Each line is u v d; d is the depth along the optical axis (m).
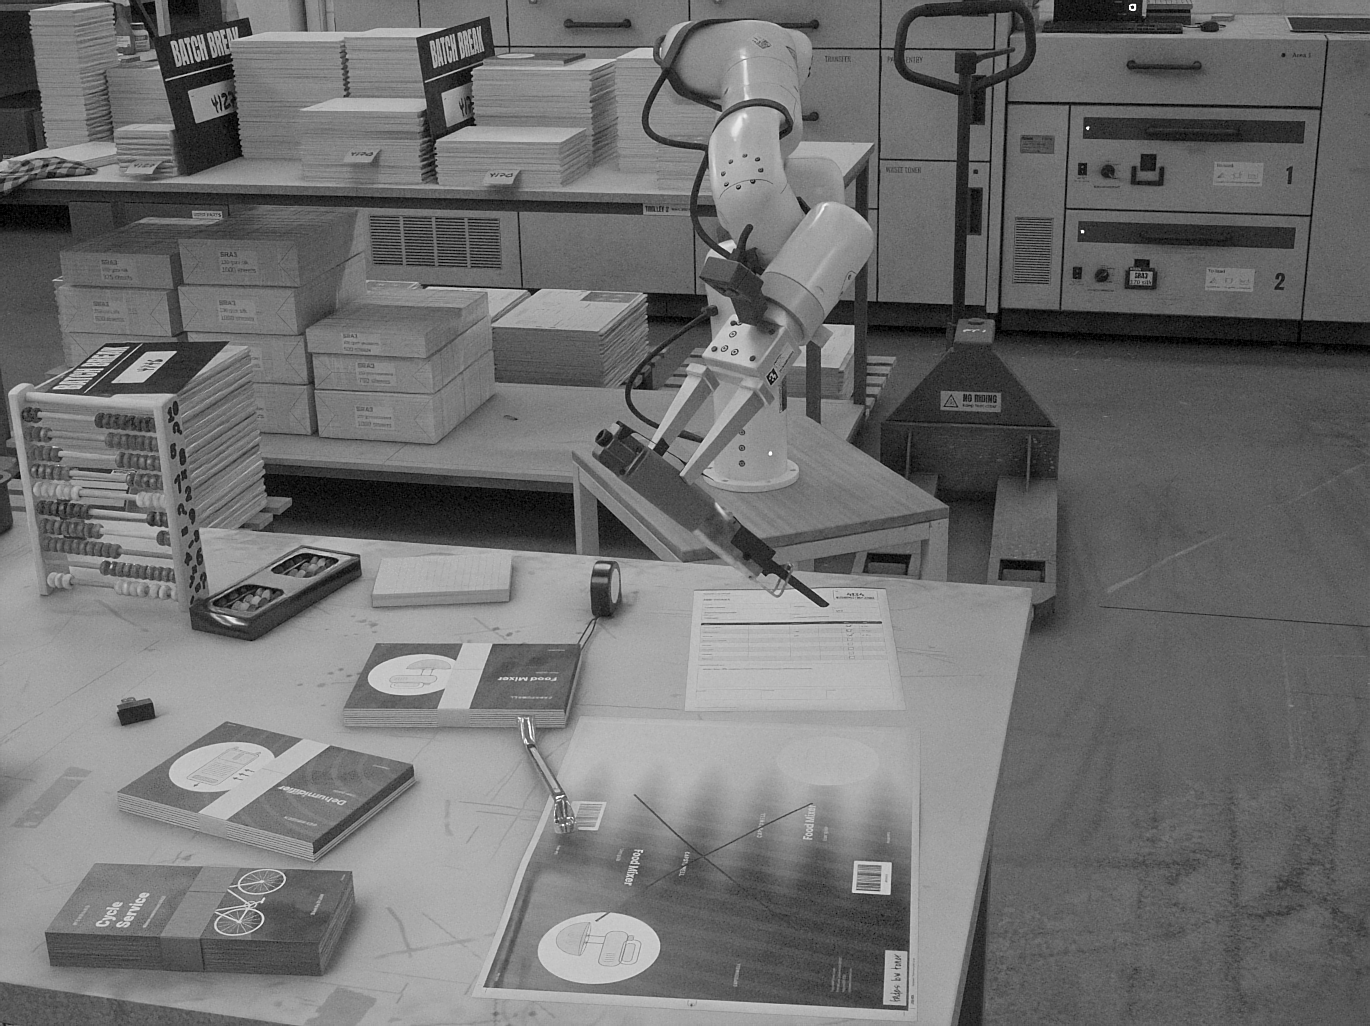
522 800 1.593
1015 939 2.863
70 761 1.677
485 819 1.563
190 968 1.359
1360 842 3.107
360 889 1.463
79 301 4.738
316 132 4.255
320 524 4.657
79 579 2.037
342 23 6.299
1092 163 5.871
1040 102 5.875
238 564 2.124
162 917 1.376
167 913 1.381
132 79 4.853
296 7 8.398
